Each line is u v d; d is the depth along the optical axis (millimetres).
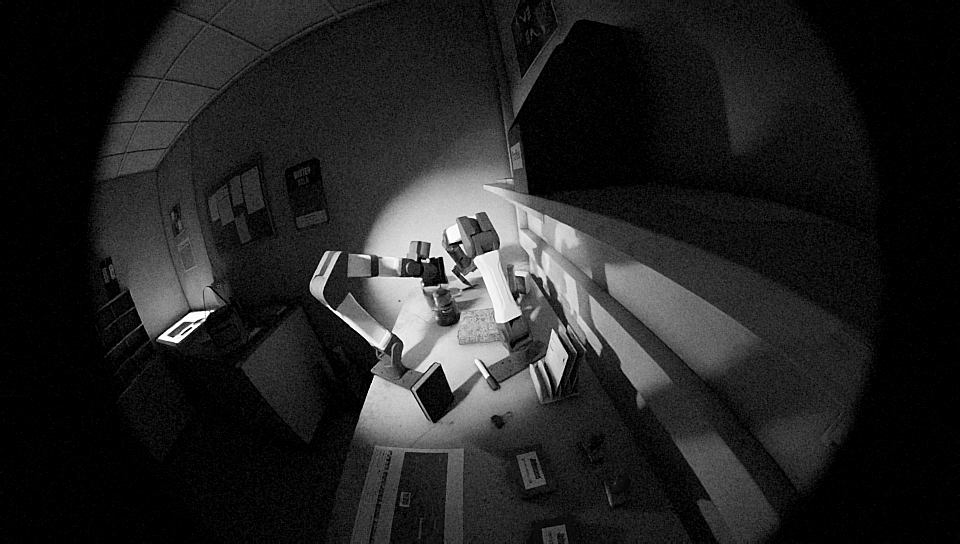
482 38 963
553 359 529
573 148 277
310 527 400
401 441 419
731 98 128
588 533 177
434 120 1103
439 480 325
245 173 987
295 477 688
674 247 78
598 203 170
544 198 241
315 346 1368
